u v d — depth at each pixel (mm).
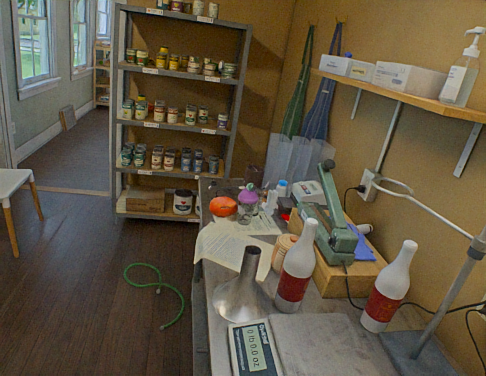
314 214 1105
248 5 2410
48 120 3985
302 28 2246
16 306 1657
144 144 2598
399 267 756
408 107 1093
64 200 2759
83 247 2229
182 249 2421
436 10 977
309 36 2041
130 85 2543
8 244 2099
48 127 4009
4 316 1583
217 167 2525
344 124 1549
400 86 849
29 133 3494
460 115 669
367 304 832
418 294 966
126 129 2666
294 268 785
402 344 774
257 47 2558
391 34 1213
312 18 2067
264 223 1281
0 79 2404
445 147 916
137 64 2105
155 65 2319
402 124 1120
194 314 1610
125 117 2240
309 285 973
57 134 4271
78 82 4975
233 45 2526
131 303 1846
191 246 2476
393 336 796
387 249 1144
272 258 1002
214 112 2743
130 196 2546
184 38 2450
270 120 2846
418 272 978
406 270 753
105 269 2068
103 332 1625
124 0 2252
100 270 2051
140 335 1654
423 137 1011
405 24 1130
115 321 1706
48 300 1742
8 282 1797
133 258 2224
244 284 814
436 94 848
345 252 912
